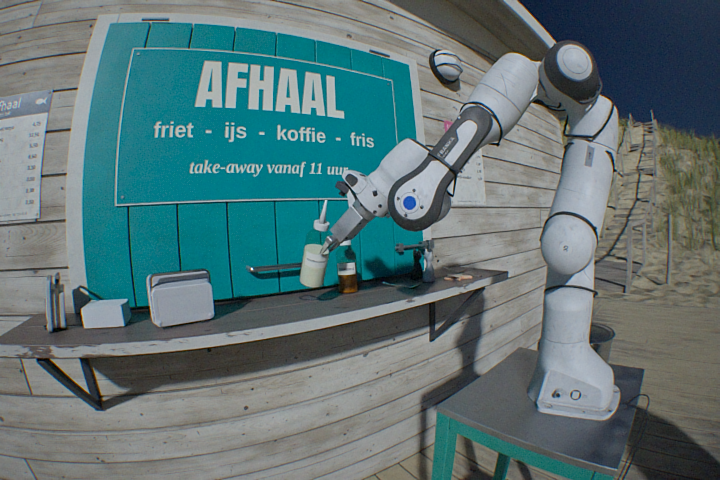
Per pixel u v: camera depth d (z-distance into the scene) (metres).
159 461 0.722
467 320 1.488
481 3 1.464
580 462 0.299
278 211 0.954
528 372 0.632
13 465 0.355
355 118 1.096
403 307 0.857
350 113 1.086
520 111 0.498
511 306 1.720
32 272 0.559
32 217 0.562
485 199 1.566
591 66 0.366
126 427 0.682
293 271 0.977
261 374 0.949
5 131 0.479
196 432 0.812
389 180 0.618
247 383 0.923
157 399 0.757
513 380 0.611
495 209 1.620
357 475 1.136
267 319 0.705
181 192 0.792
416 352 1.306
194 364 0.835
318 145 1.020
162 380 0.773
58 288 0.477
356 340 1.145
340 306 0.815
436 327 1.368
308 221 1.007
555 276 0.543
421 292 0.923
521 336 1.808
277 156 0.946
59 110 0.597
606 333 1.477
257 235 0.918
